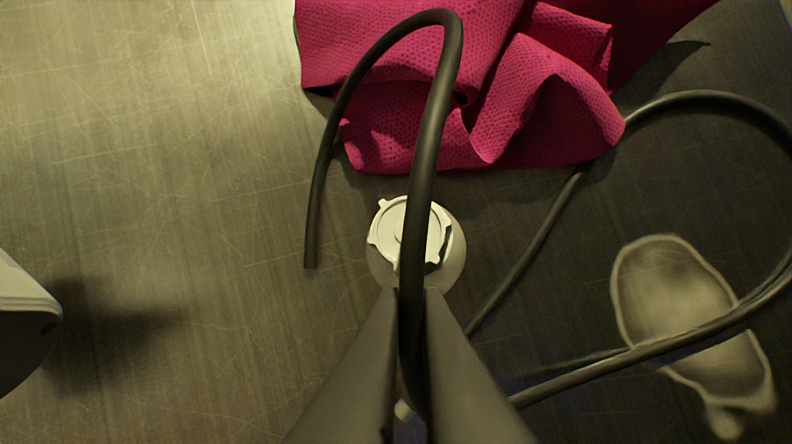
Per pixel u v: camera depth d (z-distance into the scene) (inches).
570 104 8.78
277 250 9.79
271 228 9.87
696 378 8.90
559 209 9.33
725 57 9.82
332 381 3.37
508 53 9.19
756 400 8.77
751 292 9.07
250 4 10.71
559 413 8.96
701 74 9.80
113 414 9.48
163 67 10.60
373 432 2.87
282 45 10.50
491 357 9.19
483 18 8.74
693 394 8.86
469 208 9.67
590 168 9.46
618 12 9.54
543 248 9.45
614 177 9.58
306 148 10.09
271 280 9.70
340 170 9.97
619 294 9.22
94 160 10.36
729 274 9.15
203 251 9.88
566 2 9.30
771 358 8.87
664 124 9.68
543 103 9.26
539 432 8.93
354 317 9.48
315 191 9.69
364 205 9.82
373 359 3.65
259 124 10.24
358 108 9.78
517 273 9.19
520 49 9.04
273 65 10.44
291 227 9.84
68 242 10.10
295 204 9.92
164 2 10.85
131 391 9.53
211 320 9.65
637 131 9.70
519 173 9.72
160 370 9.56
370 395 3.21
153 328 9.70
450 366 3.56
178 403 9.43
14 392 9.68
